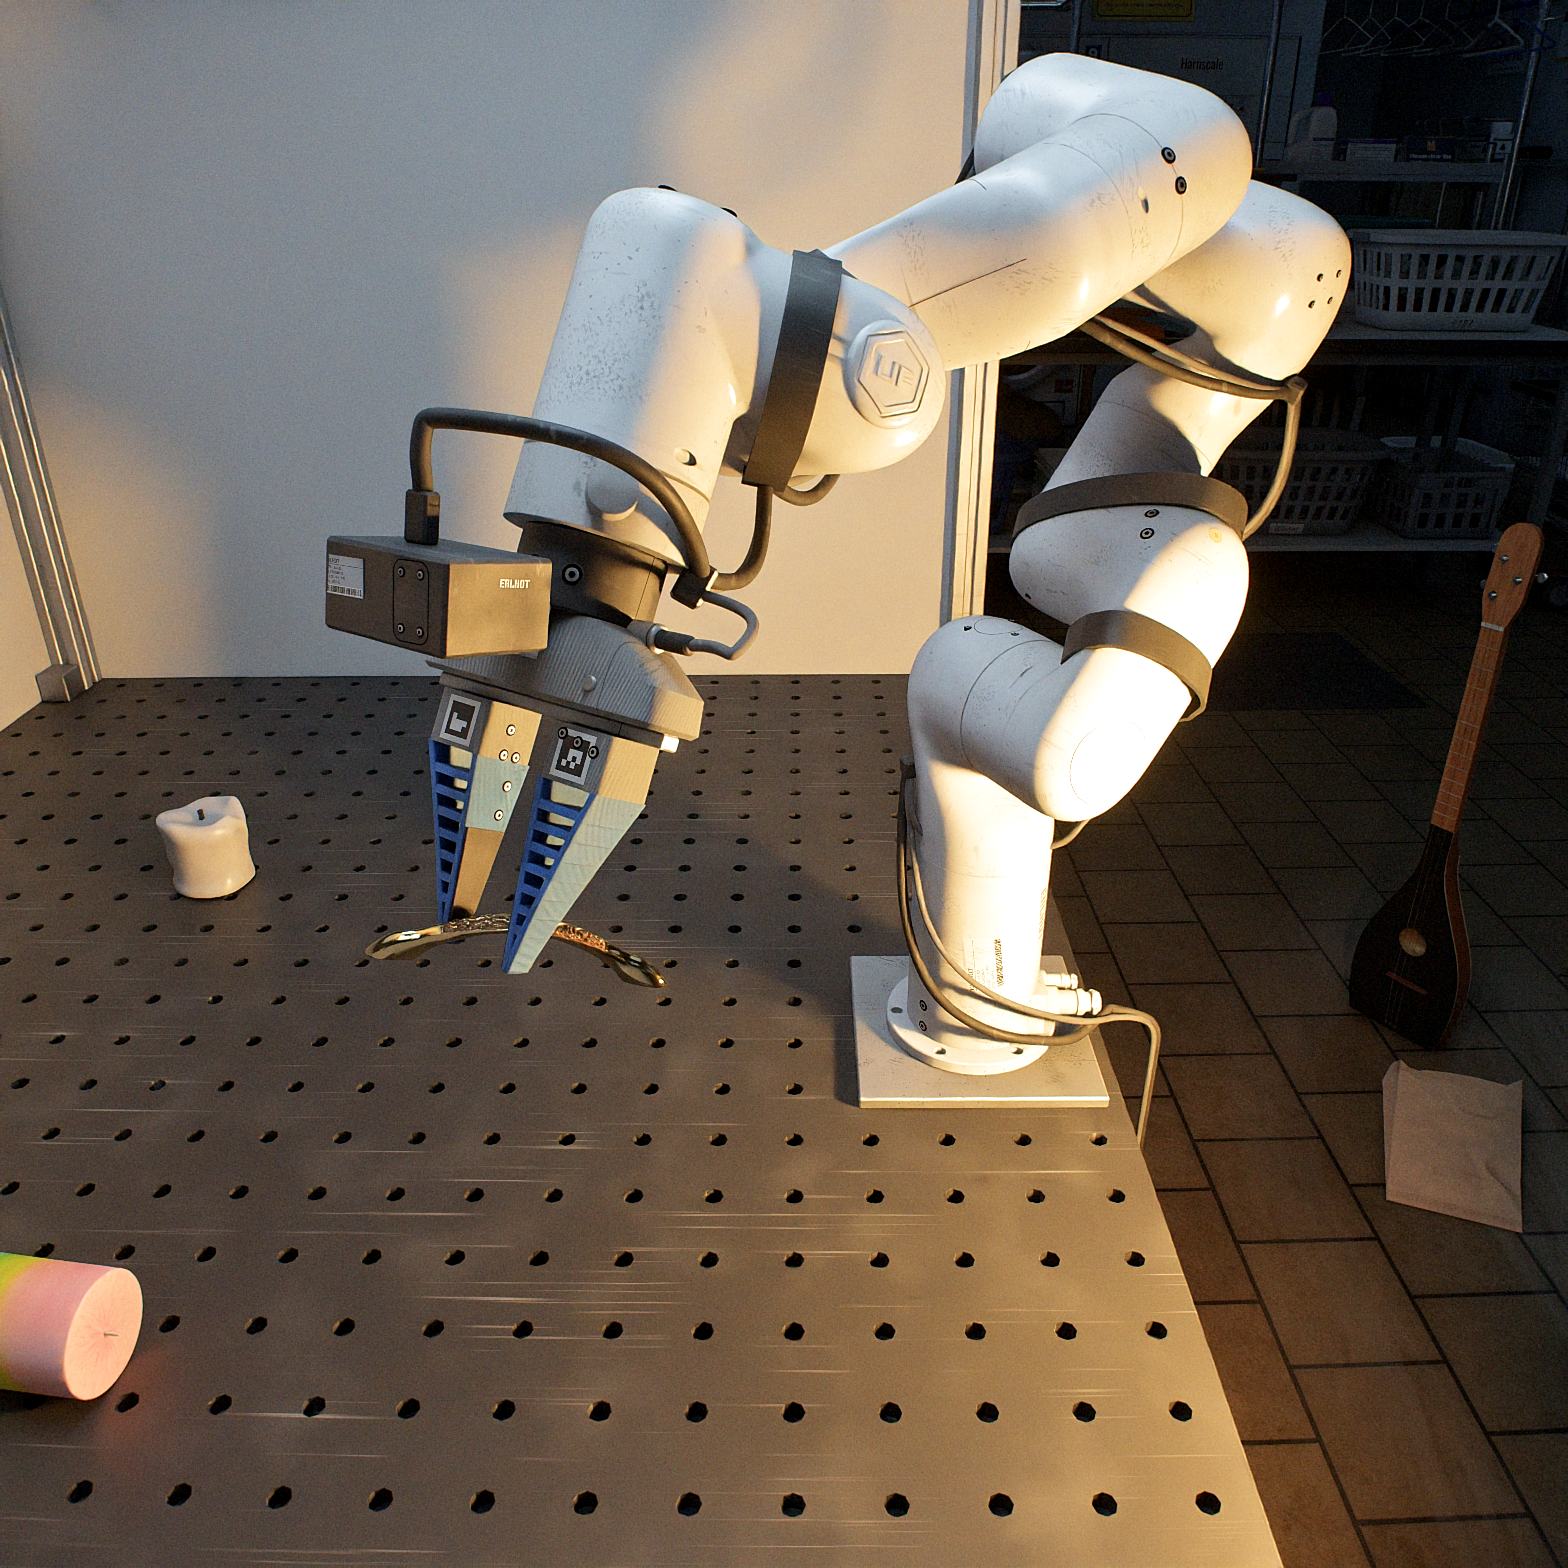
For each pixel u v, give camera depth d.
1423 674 3.606
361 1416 0.644
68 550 1.521
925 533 1.505
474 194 1.341
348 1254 0.743
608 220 0.450
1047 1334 0.688
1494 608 1.789
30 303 1.393
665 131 1.312
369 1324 0.697
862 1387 0.659
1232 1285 1.639
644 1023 0.945
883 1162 0.810
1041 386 6.938
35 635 1.517
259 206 1.347
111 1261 0.737
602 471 0.428
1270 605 4.179
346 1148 0.824
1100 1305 0.705
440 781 0.494
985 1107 0.854
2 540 1.451
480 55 1.280
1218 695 3.443
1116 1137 0.829
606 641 0.444
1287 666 3.639
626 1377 0.666
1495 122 6.452
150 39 1.274
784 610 1.551
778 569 1.528
